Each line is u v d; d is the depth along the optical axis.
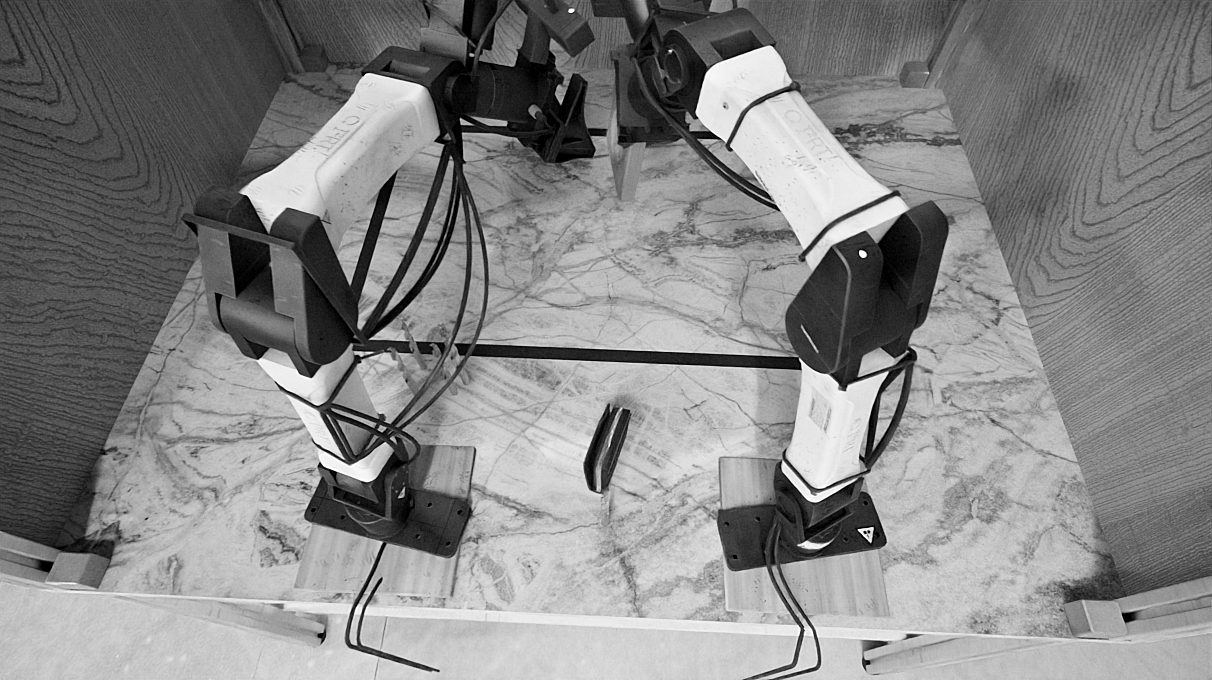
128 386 0.896
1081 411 0.837
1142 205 0.750
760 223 1.061
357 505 0.717
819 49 1.222
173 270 0.977
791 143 0.465
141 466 0.840
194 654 1.411
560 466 0.839
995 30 1.068
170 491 0.822
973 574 0.766
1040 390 0.896
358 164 0.499
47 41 0.752
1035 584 0.760
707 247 1.035
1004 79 1.037
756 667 1.395
